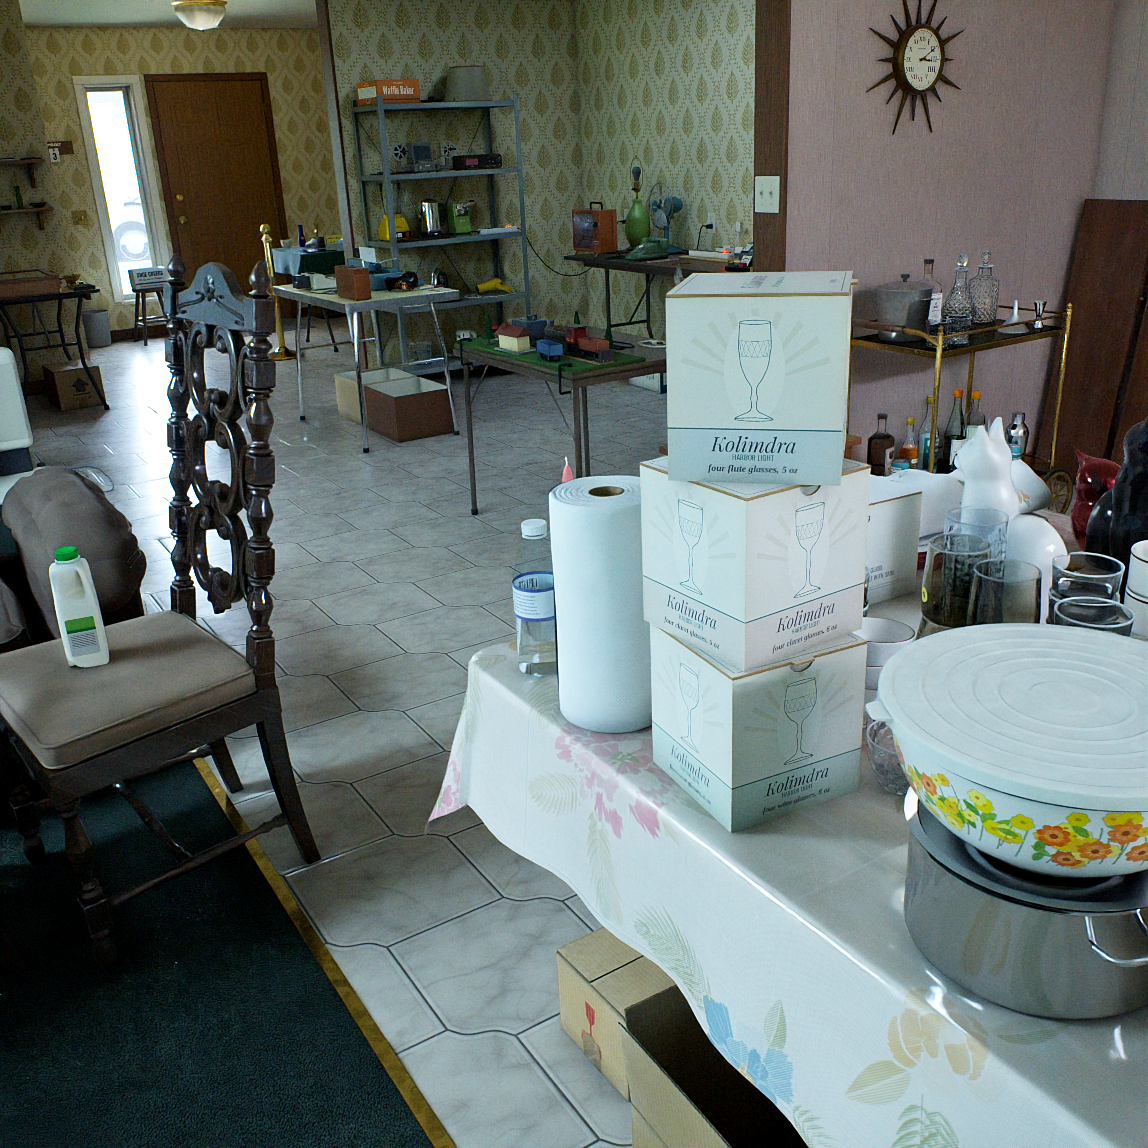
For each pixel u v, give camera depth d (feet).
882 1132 2.994
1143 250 13.814
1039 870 2.704
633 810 3.932
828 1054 3.187
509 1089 5.827
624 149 23.030
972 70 12.828
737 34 19.510
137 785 8.843
